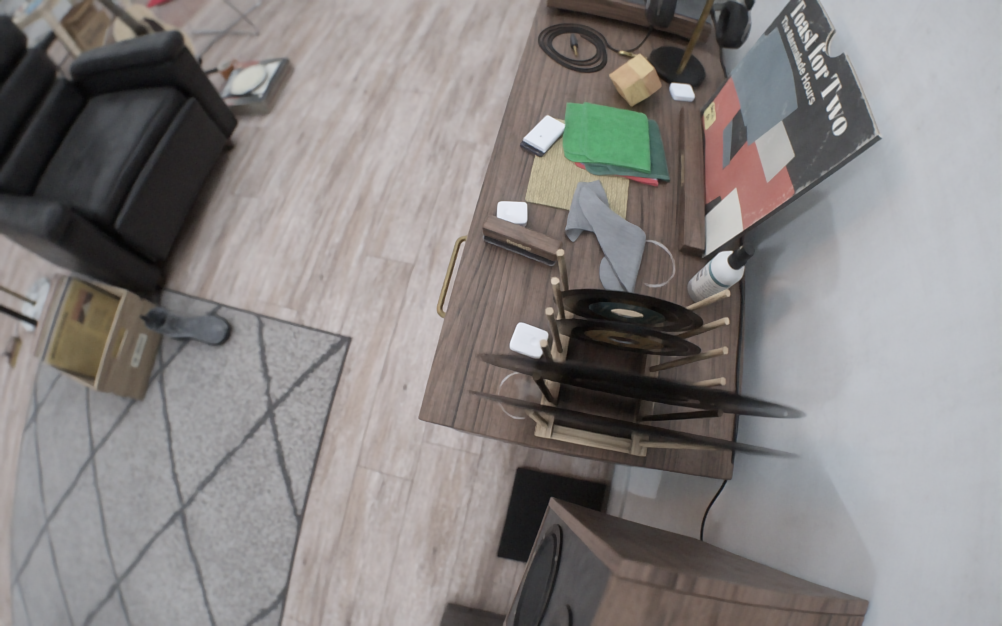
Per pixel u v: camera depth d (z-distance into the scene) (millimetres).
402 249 1379
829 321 420
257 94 1548
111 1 1024
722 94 576
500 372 527
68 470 1111
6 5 1467
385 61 1679
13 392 1202
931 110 251
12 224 768
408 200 1438
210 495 1120
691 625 225
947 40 204
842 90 312
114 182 982
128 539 1052
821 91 345
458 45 1706
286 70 1641
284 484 1140
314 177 1479
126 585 996
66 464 1118
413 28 1757
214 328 1242
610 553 266
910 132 287
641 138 618
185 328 1200
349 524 1114
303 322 1303
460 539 1105
